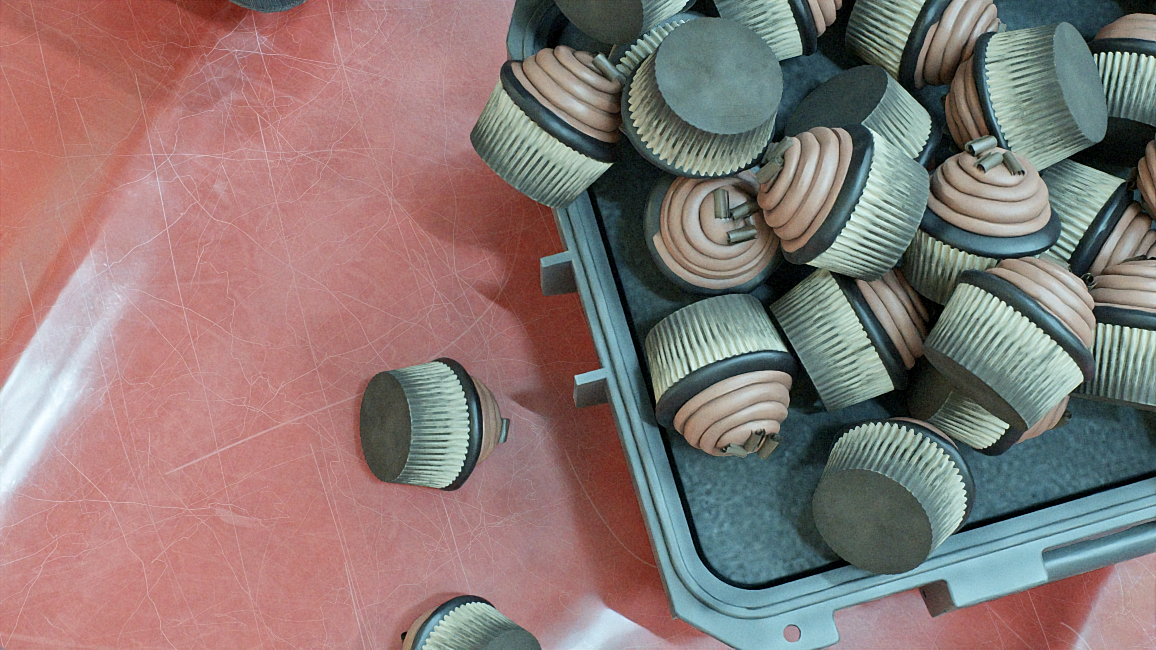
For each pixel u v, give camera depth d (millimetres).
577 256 869
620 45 849
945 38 849
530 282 1001
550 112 811
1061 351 753
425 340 993
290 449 979
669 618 961
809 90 901
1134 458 862
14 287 997
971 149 800
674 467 867
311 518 971
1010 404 753
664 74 775
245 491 973
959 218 791
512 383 989
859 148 782
